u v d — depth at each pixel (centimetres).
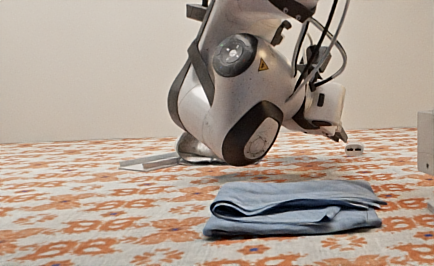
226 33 69.0
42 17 122.7
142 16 126.7
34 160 101.7
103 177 82.3
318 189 61.3
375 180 75.5
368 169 84.5
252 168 87.6
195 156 93.9
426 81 146.9
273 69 65.9
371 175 79.4
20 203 65.8
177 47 130.9
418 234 49.7
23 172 88.4
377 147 109.9
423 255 43.9
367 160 93.4
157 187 73.8
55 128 132.4
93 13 124.4
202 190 71.2
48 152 112.8
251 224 49.8
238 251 45.9
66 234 52.1
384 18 138.2
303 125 76.2
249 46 63.5
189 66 71.2
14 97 127.9
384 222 54.0
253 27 80.0
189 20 129.1
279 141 123.6
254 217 53.0
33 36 123.8
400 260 42.8
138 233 51.9
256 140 69.6
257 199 58.1
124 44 128.3
